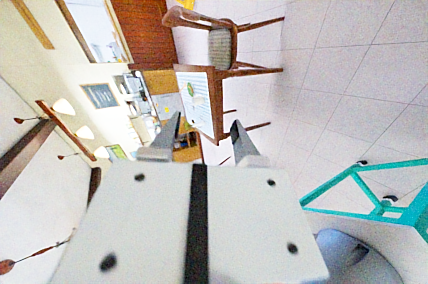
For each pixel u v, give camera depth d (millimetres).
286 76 1325
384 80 851
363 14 815
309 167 1524
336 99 1083
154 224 74
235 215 86
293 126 1479
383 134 950
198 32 2145
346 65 960
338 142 1194
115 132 3419
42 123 2475
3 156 1626
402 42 748
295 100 1348
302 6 1023
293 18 1096
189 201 83
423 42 700
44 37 2153
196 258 64
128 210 75
